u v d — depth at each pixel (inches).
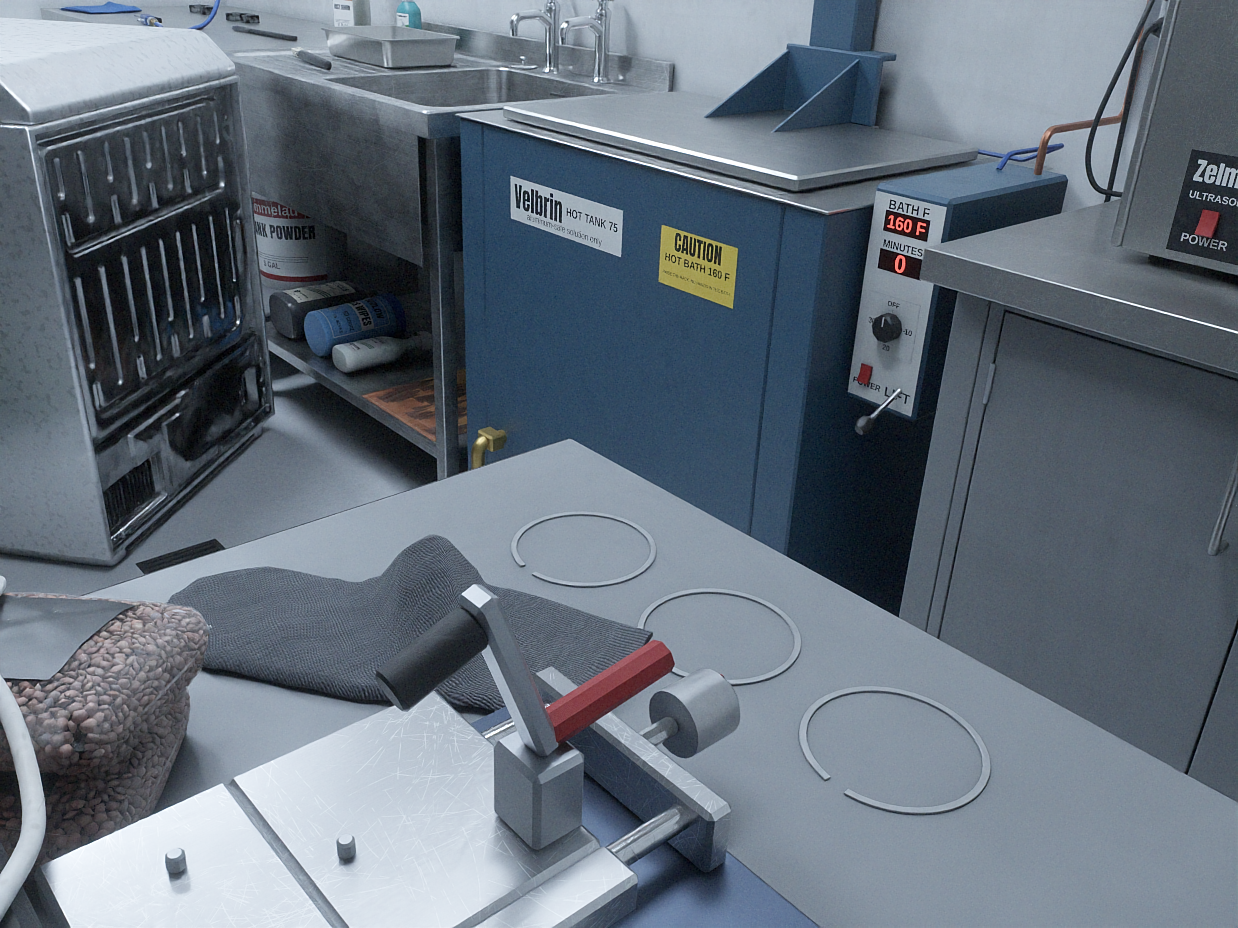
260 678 20.47
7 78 72.40
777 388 62.68
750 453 65.74
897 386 60.19
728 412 66.23
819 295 58.85
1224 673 47.18
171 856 12.86
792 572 24.78
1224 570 46.01
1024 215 60.03
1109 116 67.19
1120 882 17.01
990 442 52.89
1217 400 44.40
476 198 80.28
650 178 65.98
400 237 87.14
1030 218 60.58
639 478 28.64
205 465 99.80
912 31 75.64
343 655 20.89
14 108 72.28
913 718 20.35
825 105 74.53
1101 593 50.57
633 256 68.99
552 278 75.92
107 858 13.09
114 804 16.05
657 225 66.60
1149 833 17.97
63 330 78.32
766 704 20.54
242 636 21.23
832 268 58.76
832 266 58.70
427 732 15.33
